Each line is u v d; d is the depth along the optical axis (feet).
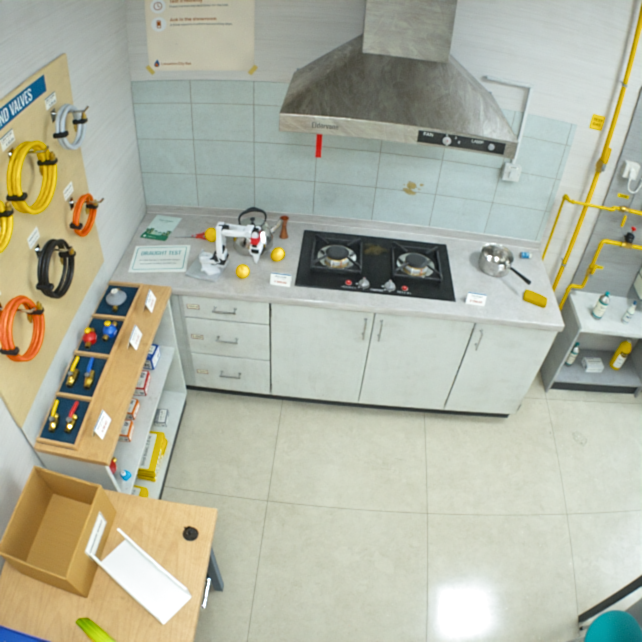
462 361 8.604
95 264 7.302
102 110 6.832
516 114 7.410
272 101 7.741
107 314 7.376
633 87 6.688
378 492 8.768
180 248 8.618
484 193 8.486
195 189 8.981
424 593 7.472
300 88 6.511
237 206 9.166
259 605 7.284
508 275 8.540
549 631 6.855
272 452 9.257
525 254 8.824
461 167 8.206
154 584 5.008
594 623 5.624
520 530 8.217
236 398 10.042
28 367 5.618
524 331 7.994
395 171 8.406
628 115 7.046
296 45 7.087
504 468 9.110
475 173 8.247
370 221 9.115
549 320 7.829
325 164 8.447
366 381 9.147
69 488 5.337
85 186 6.619
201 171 8.719
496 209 8.671
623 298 9.585
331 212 9.088
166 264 8.325
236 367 9.204
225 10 6.742
